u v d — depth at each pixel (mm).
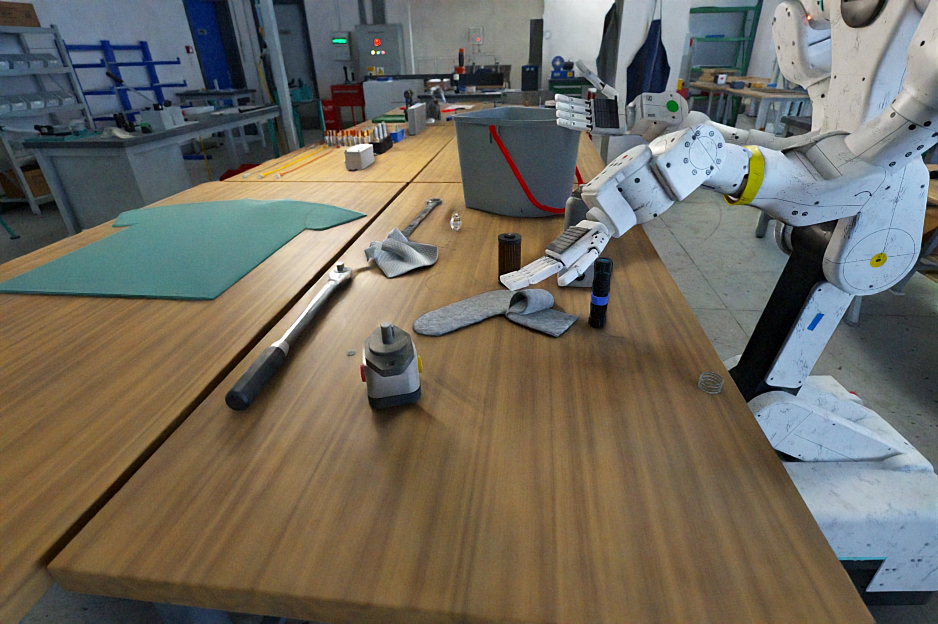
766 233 3619
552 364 721
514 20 10942
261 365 677
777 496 501
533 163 1268
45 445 590
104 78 5622
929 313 2503
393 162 2080
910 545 1049
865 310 2546
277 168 2023
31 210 4623
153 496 518
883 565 1083
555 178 1304
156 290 969
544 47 8015
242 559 451
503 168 1303
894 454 1136
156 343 797
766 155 731
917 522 1014
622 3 4150
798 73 1001
